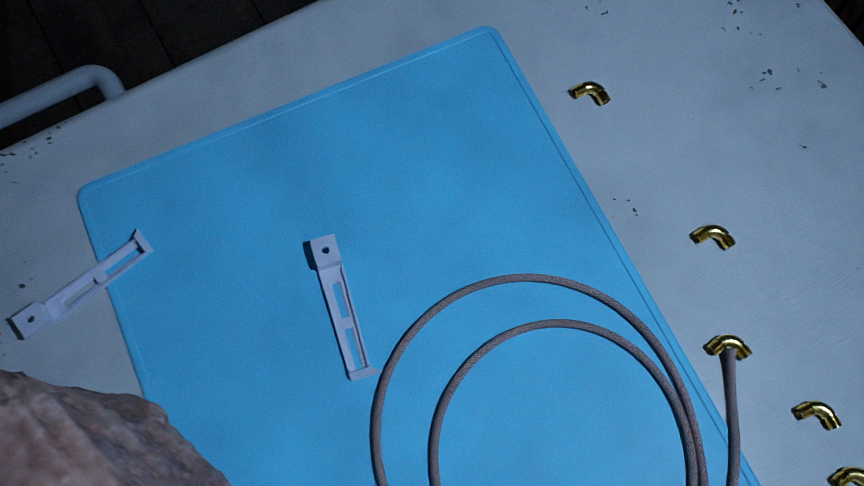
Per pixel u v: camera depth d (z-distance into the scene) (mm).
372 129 604
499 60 625
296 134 602
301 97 615
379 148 599
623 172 595
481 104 612
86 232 577
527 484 519
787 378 545
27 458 331
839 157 601
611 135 606
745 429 533
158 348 547
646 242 577
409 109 610
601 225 579
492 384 540
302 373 542
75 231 577
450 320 555
